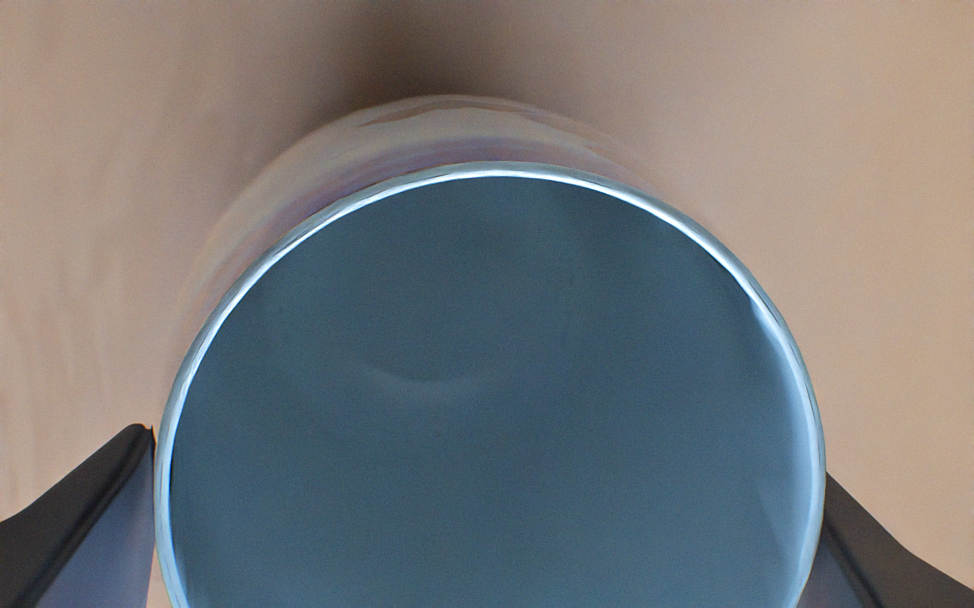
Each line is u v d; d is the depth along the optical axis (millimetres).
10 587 171
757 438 212
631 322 252
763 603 198
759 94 269
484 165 182
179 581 186
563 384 261
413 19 262
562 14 264
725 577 210
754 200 271
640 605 221
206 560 207
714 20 266
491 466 259
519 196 260
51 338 264
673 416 239
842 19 268
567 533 242
